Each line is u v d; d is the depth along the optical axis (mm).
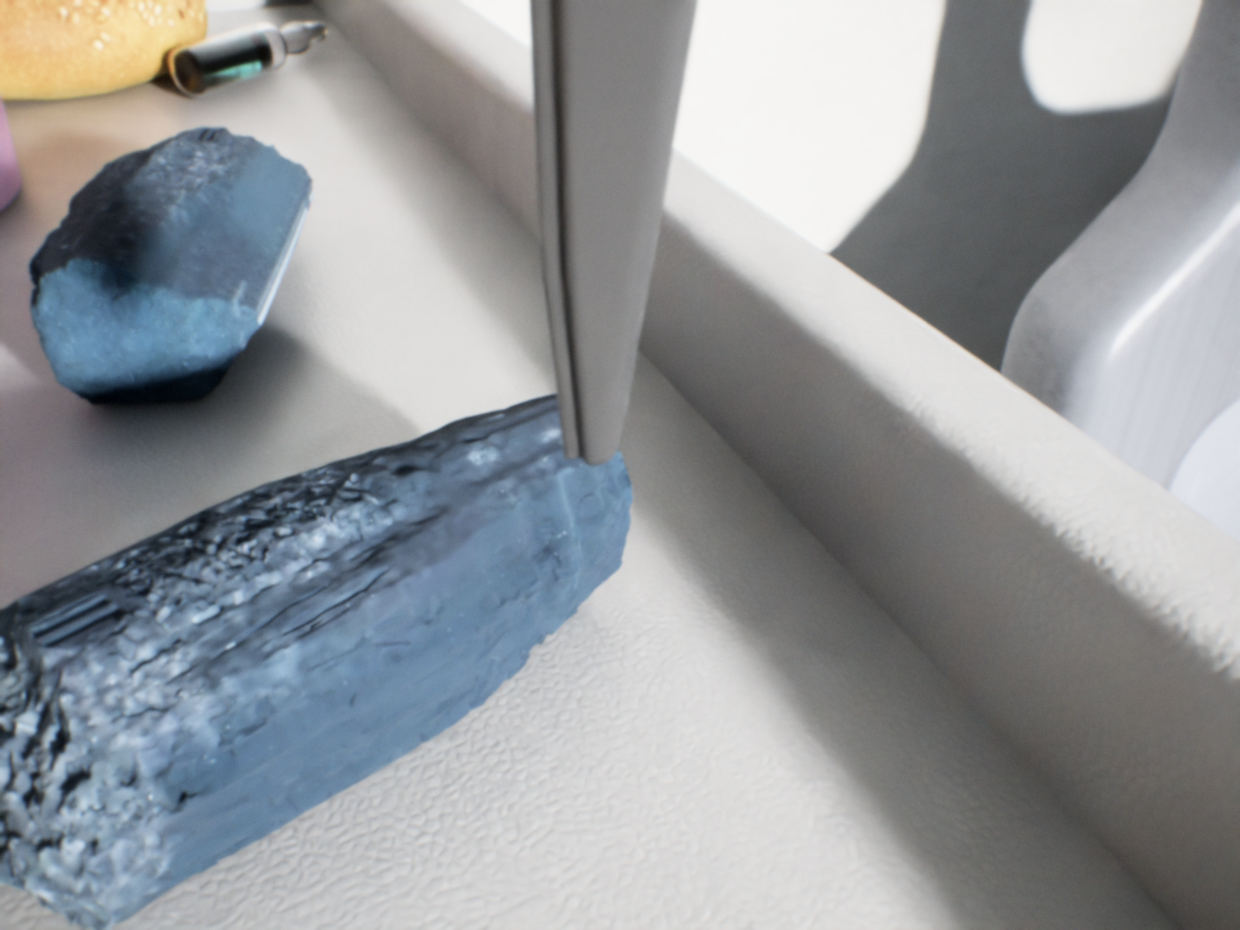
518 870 82
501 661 91
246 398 136
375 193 195
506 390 140
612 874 82
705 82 477
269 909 79
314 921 78
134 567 80
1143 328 394
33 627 74
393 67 245
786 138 508
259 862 82
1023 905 81
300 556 80
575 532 92
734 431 128
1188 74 395
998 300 621
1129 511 86
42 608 77
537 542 89
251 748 73
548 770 90
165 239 130
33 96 228
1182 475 463
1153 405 419
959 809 88
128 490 120
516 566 88
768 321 117
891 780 90
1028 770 91
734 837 85
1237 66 377
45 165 202
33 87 224
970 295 610
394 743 84
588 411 57
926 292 595
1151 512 86
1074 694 85
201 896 79
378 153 212
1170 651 76
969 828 86
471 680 88
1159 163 409
